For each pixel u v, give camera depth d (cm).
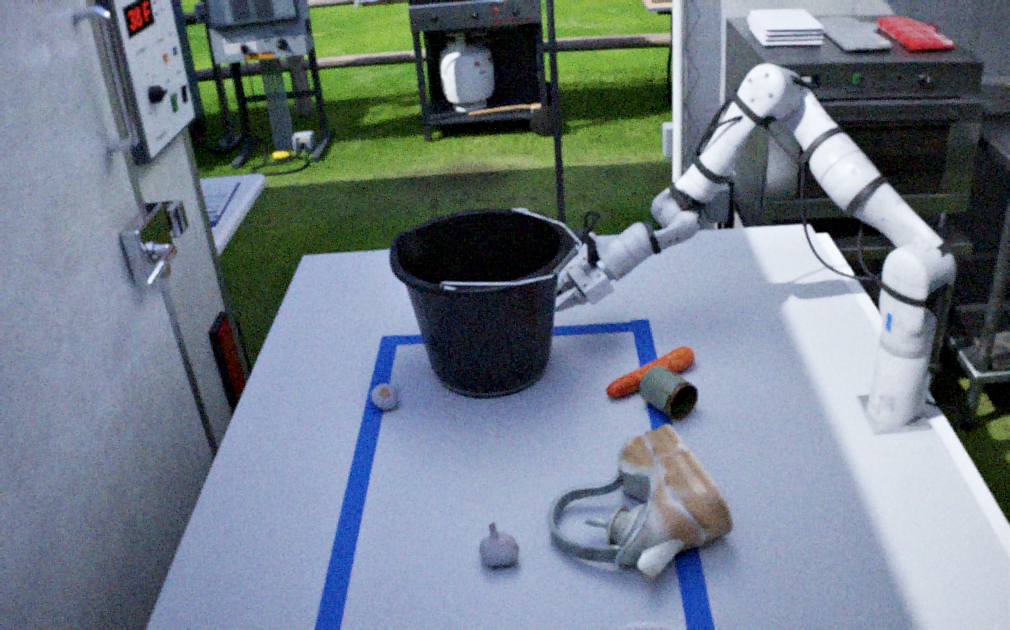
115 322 150.1
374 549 135.7
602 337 183.2
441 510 142.5
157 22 178.0
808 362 169.8
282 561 134.4
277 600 127.4
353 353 184.9
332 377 177.7
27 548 117.4
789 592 121.6
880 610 116.7
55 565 124.2
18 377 119.1
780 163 227.4
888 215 142.6
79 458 134.6
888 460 143.3
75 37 137.7
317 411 168.1
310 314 200.2
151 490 159.5
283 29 469.6
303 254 397.2
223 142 542.9
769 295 192.6
